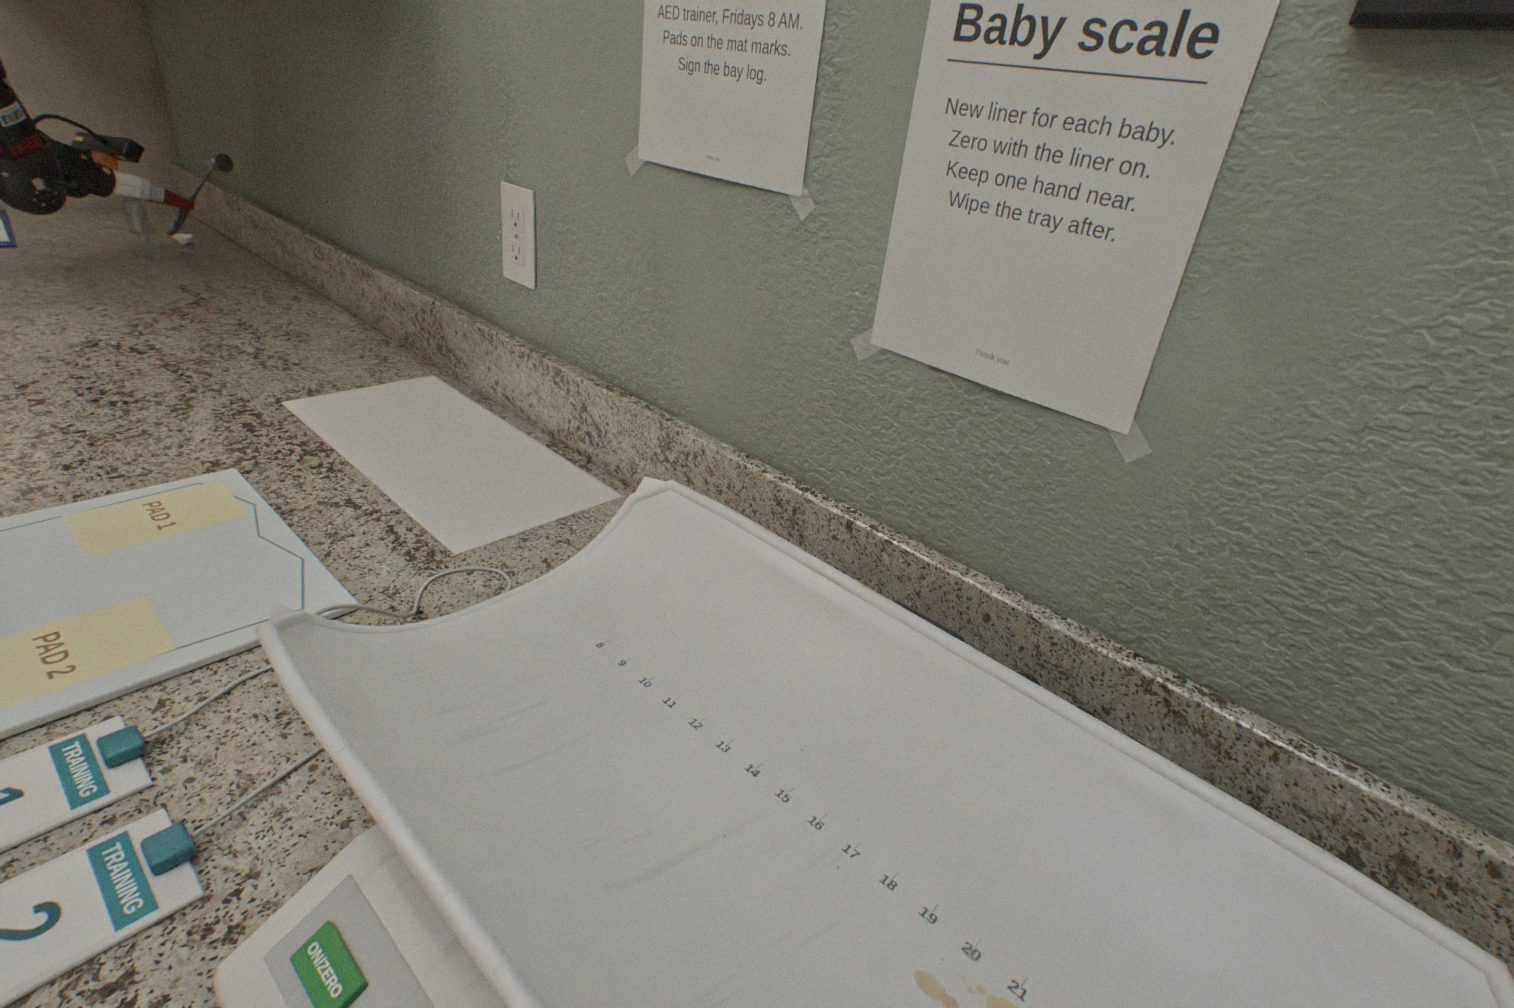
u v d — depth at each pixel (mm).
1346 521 461
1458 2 367
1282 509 482
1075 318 534
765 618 544
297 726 543
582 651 529
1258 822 386
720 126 703
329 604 648
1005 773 440
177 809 478
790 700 497
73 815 464
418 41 1011
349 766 351
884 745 466
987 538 628
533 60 862
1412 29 393
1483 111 384
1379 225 418
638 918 358
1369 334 432
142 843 443
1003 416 592
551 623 551
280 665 401
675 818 419
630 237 828
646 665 523
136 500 750
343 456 889
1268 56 431
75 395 947
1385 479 444
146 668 564
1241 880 381
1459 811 462
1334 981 352
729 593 564
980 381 593
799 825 425
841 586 534
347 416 982
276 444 897
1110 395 532
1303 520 476
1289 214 442
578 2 790
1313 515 472
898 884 399
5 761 491
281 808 485
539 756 441
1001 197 548
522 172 930
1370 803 472
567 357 965
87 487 775
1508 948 446
